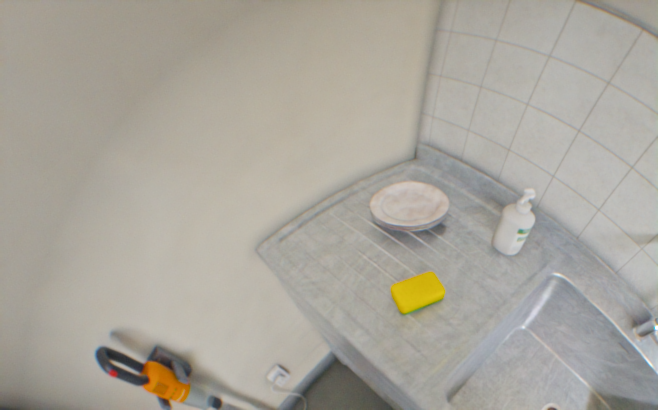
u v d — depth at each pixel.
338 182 0.506
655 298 0.596
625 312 0.670
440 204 0.546
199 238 0.268
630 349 0.671
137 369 0.234
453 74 0.309
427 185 0.550
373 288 0.497
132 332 0.207
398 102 0.376
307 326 0.893
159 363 0.313
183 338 0.382
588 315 0.682
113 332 0.152
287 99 0.174
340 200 0.515
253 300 0.562
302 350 0.966
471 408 0.788
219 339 0.518
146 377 0.253
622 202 0.449
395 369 0.472
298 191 0.425
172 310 0.304
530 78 0.270
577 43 0.147
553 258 0.638
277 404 1.031
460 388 0.790
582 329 0.738
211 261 0.342
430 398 0.479
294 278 0.447
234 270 0.429
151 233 0.143
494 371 0.832
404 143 0.544
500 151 0.499
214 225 0.284
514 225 0.506
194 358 0.454
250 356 0.694
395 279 0.511
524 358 0.870
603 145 0.354
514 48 0.201
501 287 0.578
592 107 0.282
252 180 0.286
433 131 0.514
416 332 0.503
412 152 0.604
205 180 0.182
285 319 0.752
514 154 0.489
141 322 0.223
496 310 0.556
